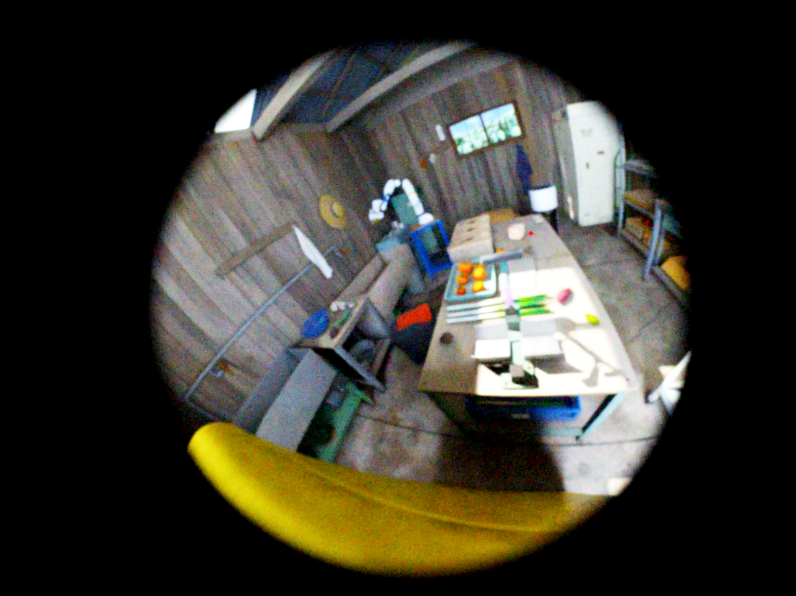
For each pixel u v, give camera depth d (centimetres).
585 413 92.9
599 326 58.4
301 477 16.5
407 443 128.5
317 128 187.9
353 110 177.5
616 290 141.1
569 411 73.7
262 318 132.6
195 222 88.8
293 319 156.9
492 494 55.3
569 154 191.9
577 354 55.9
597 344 54.4
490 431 98.7
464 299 103.1
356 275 235.2
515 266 107.0
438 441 121.5
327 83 145.9
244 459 16.8
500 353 67.4
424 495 31.6
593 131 149.4
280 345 143.1
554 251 102.3
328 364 132.0
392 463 120.1
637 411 75.5
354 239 237.9
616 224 206.2
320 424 133.0
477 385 65.0
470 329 86.6
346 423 136.2
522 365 57.0
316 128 186.5
